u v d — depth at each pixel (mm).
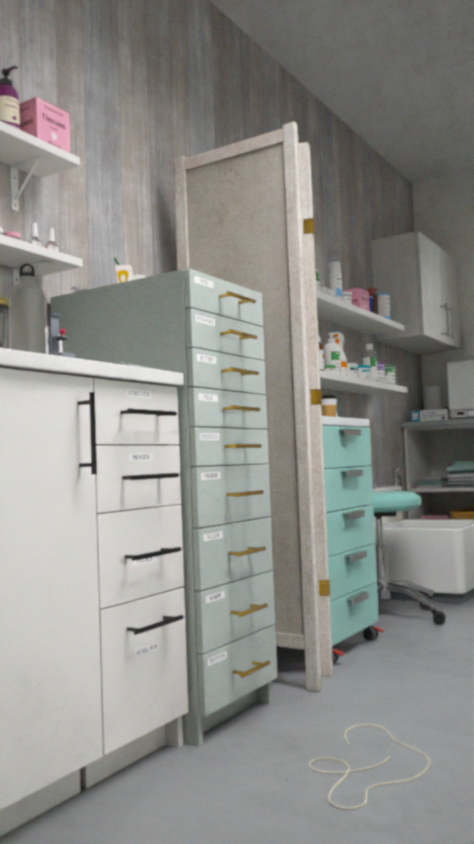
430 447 4838
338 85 3634
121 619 1603
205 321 1876
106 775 1621
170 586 1755
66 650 1462
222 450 1908
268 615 2055
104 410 1597
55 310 2072
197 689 1788
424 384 4900
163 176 2598
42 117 1939
